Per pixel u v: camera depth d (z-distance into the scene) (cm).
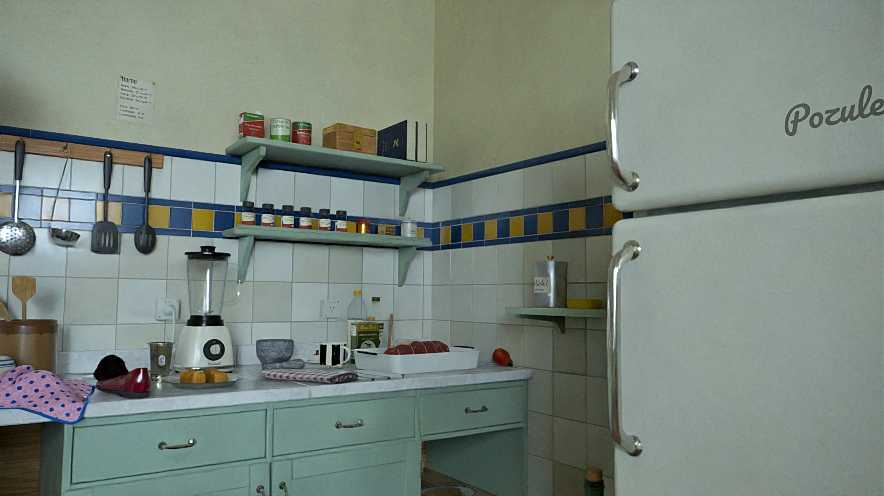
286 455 176.5
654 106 112.0
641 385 111.4
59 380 151.5
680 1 108.8
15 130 197.3
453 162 275.9
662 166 110.1
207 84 232.9
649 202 112.4
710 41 103.8
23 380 146.3
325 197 256.7
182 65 228.2
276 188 245.1
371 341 238.7
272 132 231.4
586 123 215.2
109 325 210.1
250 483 168.5
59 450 152.7
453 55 279.7
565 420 215.5
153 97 222.0
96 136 211.4
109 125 213.8
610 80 113.4
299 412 179.2
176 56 227.2
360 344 236.4
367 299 265.2
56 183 203.5
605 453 201.3
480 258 256.6
